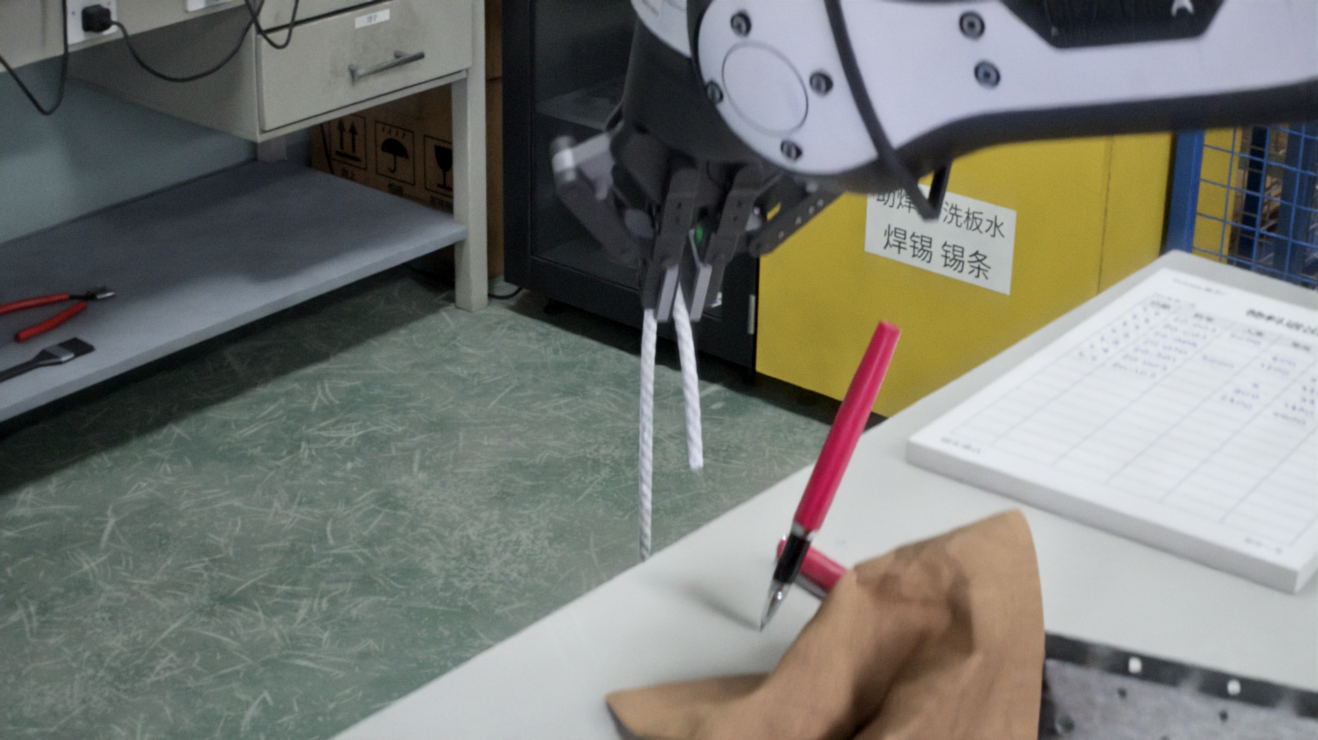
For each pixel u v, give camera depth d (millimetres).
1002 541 759
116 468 2953
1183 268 1266
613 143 827
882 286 2945
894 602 770
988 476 995
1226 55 528
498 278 3630
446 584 2681
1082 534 957
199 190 3587
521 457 3012
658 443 3060
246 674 2473
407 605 2631
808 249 3013
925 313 2910
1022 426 1033
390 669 2493
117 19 2742
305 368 3279
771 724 722
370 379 3245
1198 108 544
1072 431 1028
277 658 2508
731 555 937
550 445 3048
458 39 3250
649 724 777
